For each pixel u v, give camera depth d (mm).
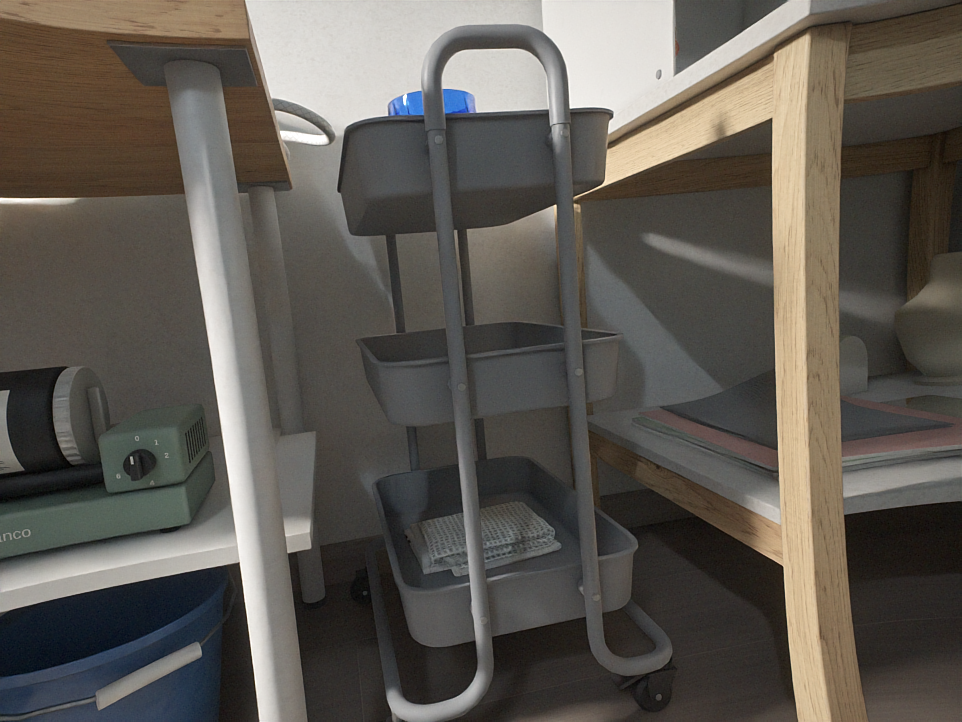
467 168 629
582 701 783
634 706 767
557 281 1201
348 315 1120
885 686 795
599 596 675
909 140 1272
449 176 626
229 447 507
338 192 986
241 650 970
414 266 1137
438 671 867
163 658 652
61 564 580
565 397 680
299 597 1117
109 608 825
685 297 1264
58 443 615
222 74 500
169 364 1064
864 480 731
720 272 1275
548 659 871
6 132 641
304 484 743
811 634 641
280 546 527
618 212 1213
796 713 748
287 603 533
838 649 640
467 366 647
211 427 1090
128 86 523
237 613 1084
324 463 1139
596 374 683
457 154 624
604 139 665
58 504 598
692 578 1057
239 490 509
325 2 1060
